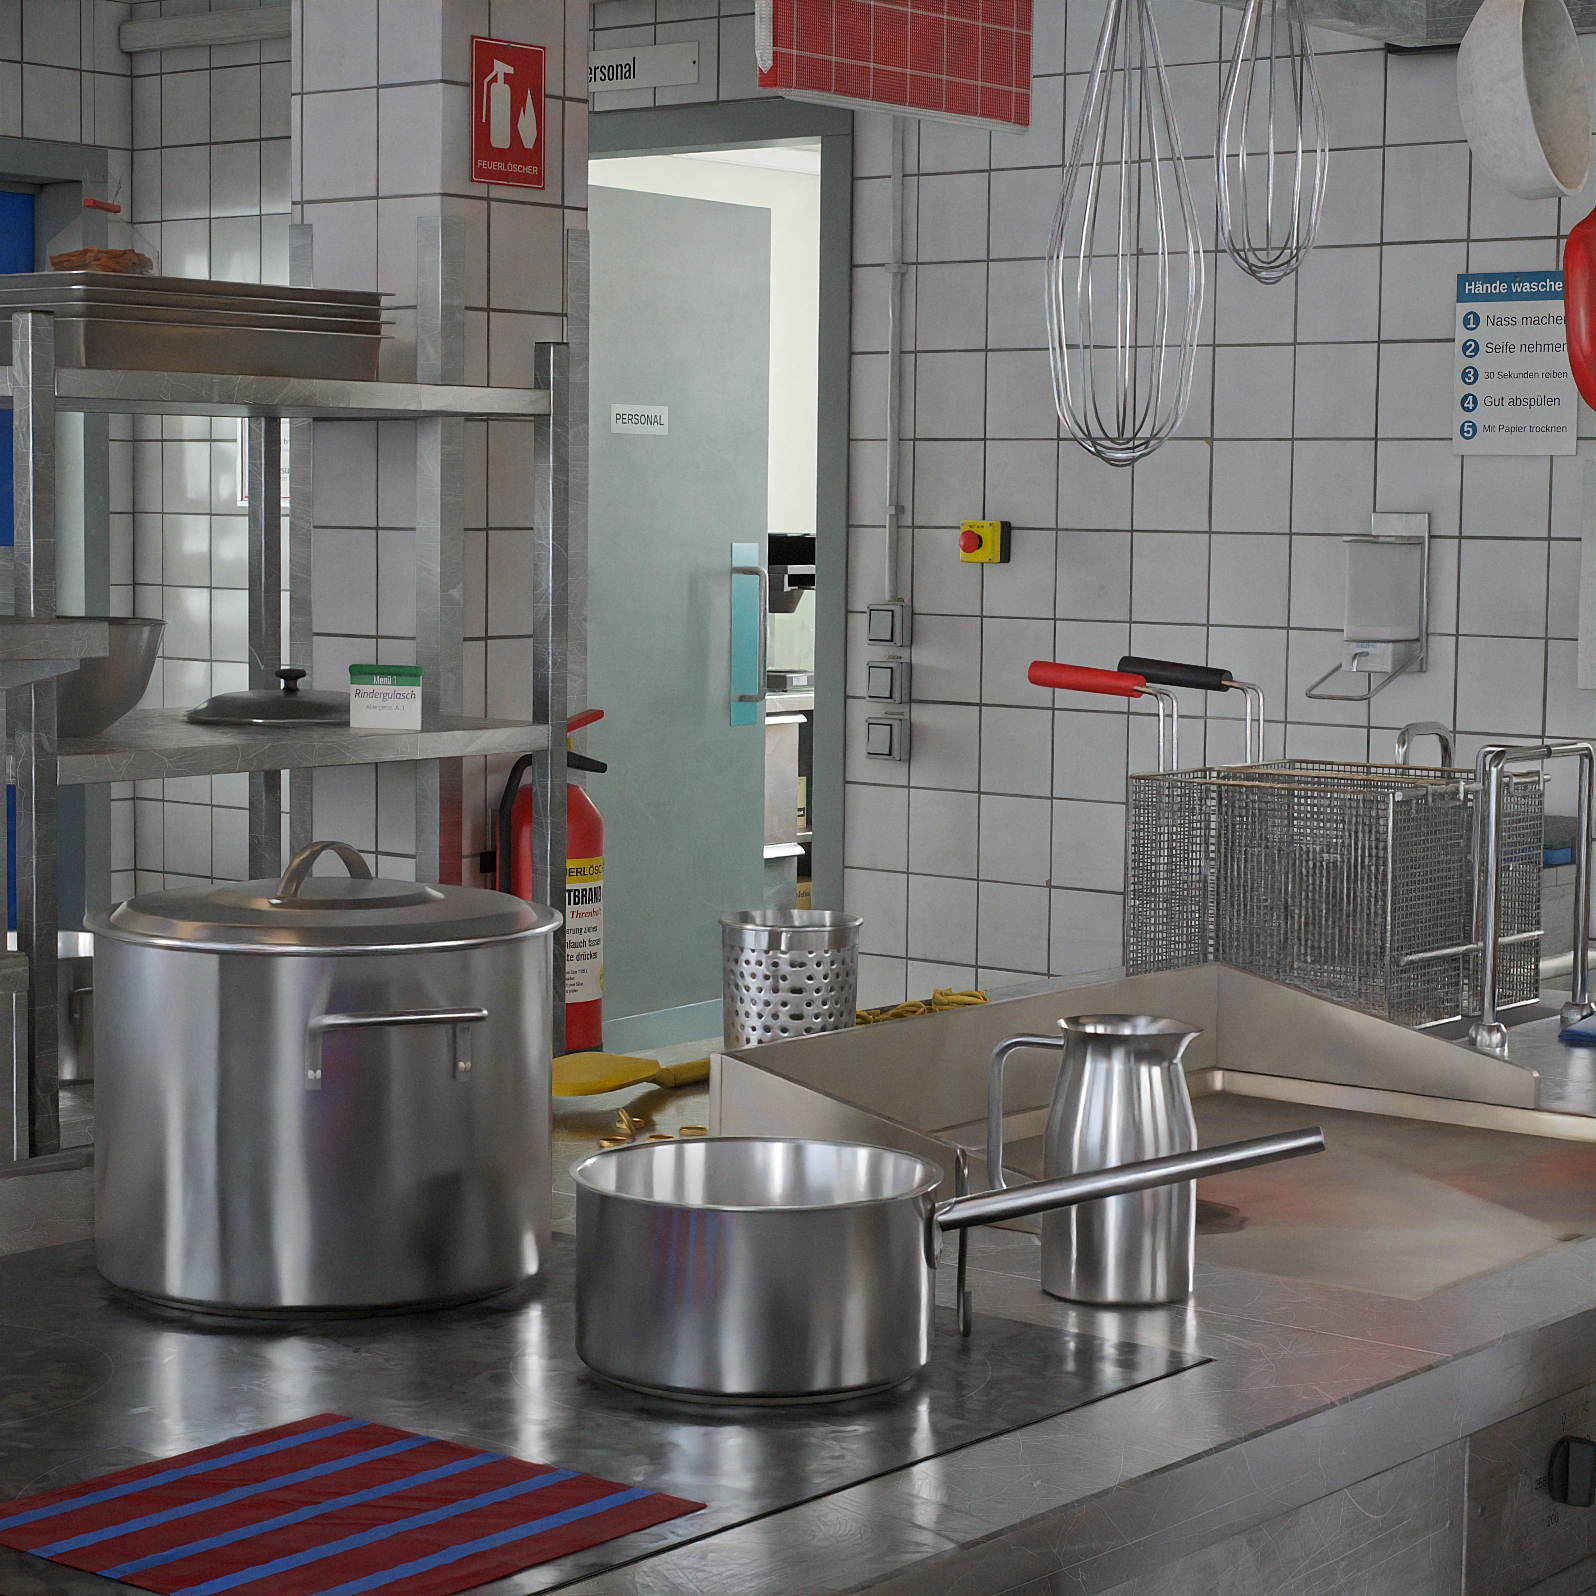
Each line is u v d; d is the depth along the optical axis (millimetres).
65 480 7289
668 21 6359
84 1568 1550
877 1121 2368
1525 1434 2109
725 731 7584
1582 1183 2596
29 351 3878
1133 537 5786
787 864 9213
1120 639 5813
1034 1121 2755
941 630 6047
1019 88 1673
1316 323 5543
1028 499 5915
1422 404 5432
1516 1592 2115
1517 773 3339
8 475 7288
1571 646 5297
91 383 3948
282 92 7009
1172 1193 2086
